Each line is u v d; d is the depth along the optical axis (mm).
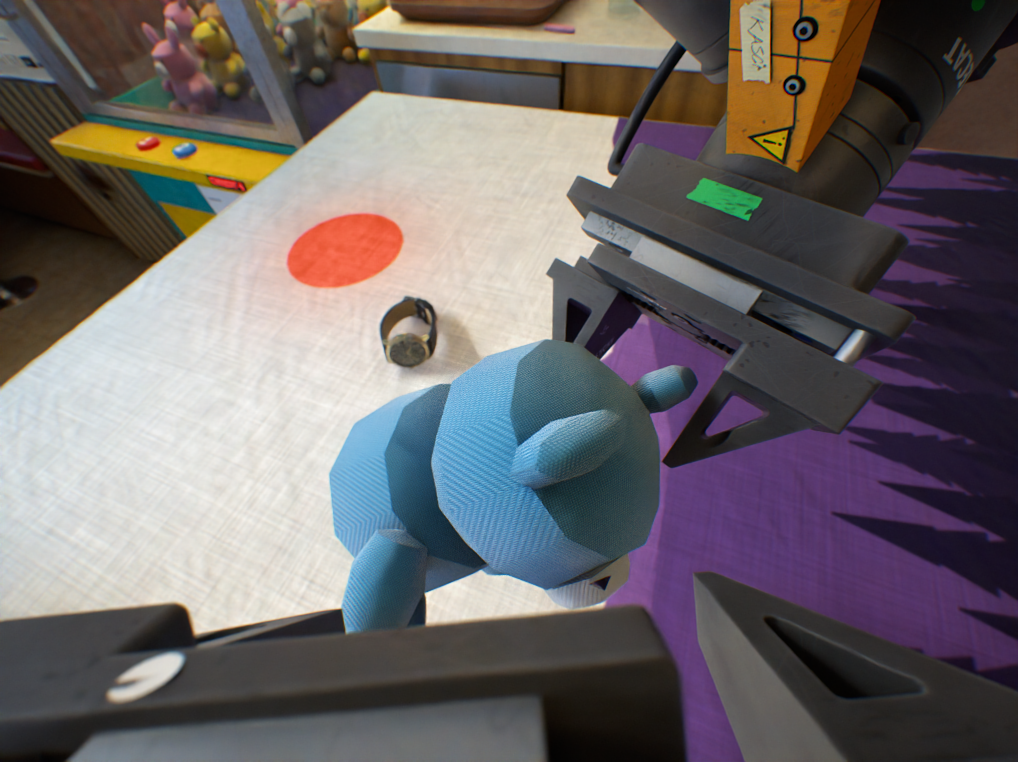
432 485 141
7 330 1834
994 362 384
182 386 437
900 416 361
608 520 111
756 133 119
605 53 711
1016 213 496
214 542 342
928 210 510
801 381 111
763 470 343
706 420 135
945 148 1034
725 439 134
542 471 87
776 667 62
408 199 606
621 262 137
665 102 741
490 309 469
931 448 343
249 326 481
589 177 604
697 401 383
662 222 131
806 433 358
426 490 141
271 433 397
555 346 131
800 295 112
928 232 488
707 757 247
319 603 310
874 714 53
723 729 254
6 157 1782
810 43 92
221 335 476
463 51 794
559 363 123
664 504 333
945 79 116
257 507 356
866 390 105
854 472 336
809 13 88
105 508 365
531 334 443
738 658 73
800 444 353
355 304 489
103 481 381
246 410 414
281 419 405
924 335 407
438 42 799
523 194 592
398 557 130
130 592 324
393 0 833
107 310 515
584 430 89
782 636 73
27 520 364
